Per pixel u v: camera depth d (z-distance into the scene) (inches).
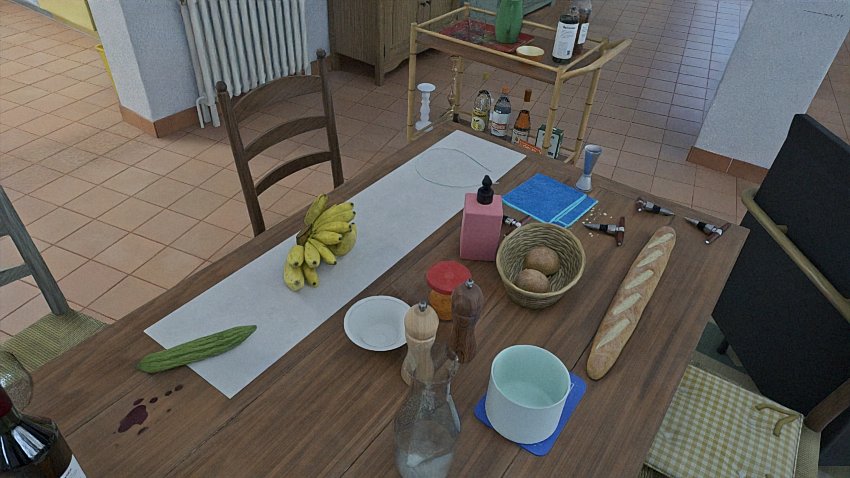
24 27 165.95
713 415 49.81
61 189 104.22
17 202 100.49
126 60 112.94
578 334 42.28
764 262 67.99
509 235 46.92
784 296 64.69
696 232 53.18
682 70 166.23
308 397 36.76
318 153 71.66
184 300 43.06
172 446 33.71
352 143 123.20
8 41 157.11
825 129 59.83
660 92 152.94
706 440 47.81
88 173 108.77
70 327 55.85
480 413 36.31
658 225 53.79
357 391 37.30
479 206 45.80
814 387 60.30
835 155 57.80
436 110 138.08
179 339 39.97
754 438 48.23
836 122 142.62
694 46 183.00
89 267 88.35
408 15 145.38
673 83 158.24
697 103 148.31
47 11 171.78
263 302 43.18
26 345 53.91
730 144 117.51
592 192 57.78
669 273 48.33
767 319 67.31
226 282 44.71
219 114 130.61
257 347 39.72
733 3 223.96
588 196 56.86
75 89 136.56
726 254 50.78
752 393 52.13
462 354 38.97
